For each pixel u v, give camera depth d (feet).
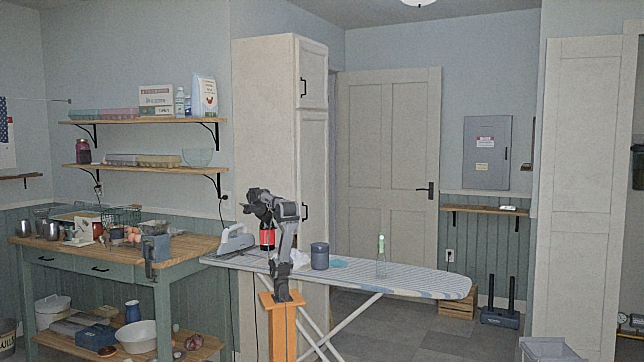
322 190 9.318
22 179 10.852
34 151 11.078
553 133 8.432
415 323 11.510
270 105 8.365
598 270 8.546
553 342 8.701
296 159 8.348
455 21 12.055
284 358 6.270
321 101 9.061
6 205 10.528
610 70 8.108
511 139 11.615
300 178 8.392
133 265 7.790
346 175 13.330
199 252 8.193
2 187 10.456
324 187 9.399
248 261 7.465
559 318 8.823
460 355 9.876
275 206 5.959
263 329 9.016
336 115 13.410
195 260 8.298
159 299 7.575
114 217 10.624
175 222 9.764
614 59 8.072
